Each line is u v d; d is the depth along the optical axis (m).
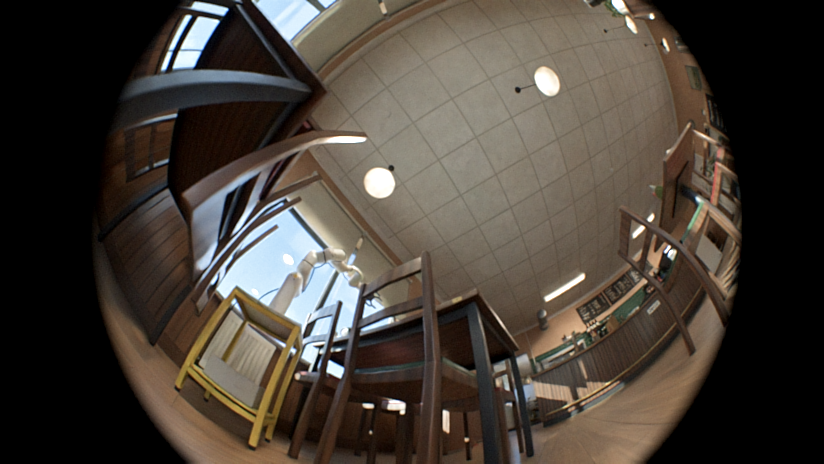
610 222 2.670
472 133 2.228
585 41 1.093
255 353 0.693
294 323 0.589
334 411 0.368
